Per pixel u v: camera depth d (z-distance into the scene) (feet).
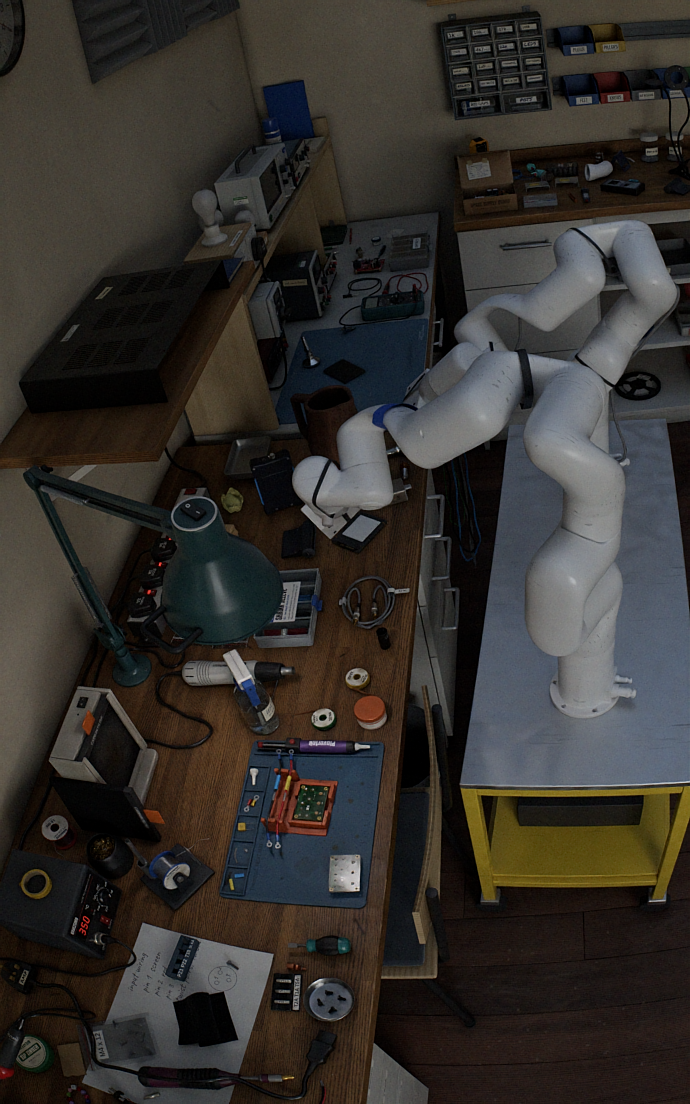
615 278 8.810
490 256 8.543
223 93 8.549
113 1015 2.620
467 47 9.137
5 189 4.431
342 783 3.731
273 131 8.718
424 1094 3.476
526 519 5.644
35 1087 2.217
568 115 9.451
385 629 4.477
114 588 5.275
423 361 7.145
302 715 4.165
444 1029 4.158
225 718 4.205
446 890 5.202
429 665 5.804
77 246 5.284
